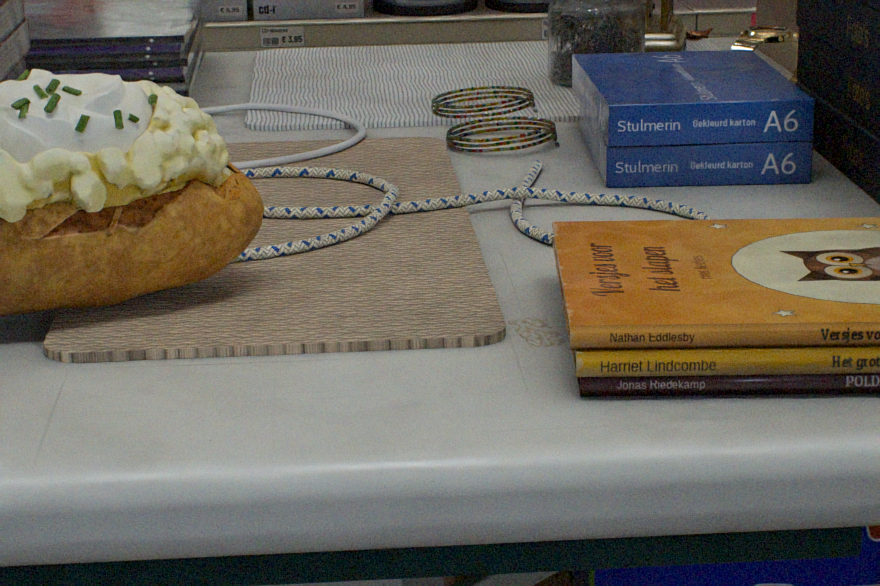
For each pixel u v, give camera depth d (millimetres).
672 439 590
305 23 2274
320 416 613
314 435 597
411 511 578
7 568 587
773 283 661
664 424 601
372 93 1144
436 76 1197
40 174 666
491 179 933
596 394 626
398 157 967
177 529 574
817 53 973
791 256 694
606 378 624
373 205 849
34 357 677
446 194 888
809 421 601
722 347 620
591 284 664
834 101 945
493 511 580
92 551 576
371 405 623
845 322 617
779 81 947
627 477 581
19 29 857
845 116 923
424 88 1157
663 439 590
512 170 952
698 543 603
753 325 617
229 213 712
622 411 613
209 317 707
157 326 697
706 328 617
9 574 588
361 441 591
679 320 622
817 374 623
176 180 699
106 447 590
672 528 589
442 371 655
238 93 1169
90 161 677
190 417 615
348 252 792
